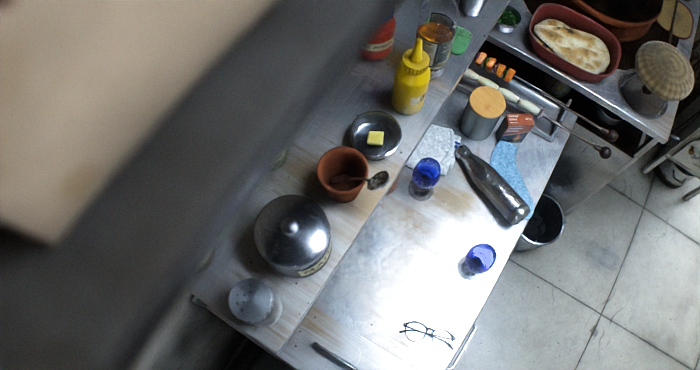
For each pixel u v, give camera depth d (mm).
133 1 134
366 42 221
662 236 2109
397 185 1330
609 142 1468
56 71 123
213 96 189
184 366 1368
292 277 779
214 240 186
